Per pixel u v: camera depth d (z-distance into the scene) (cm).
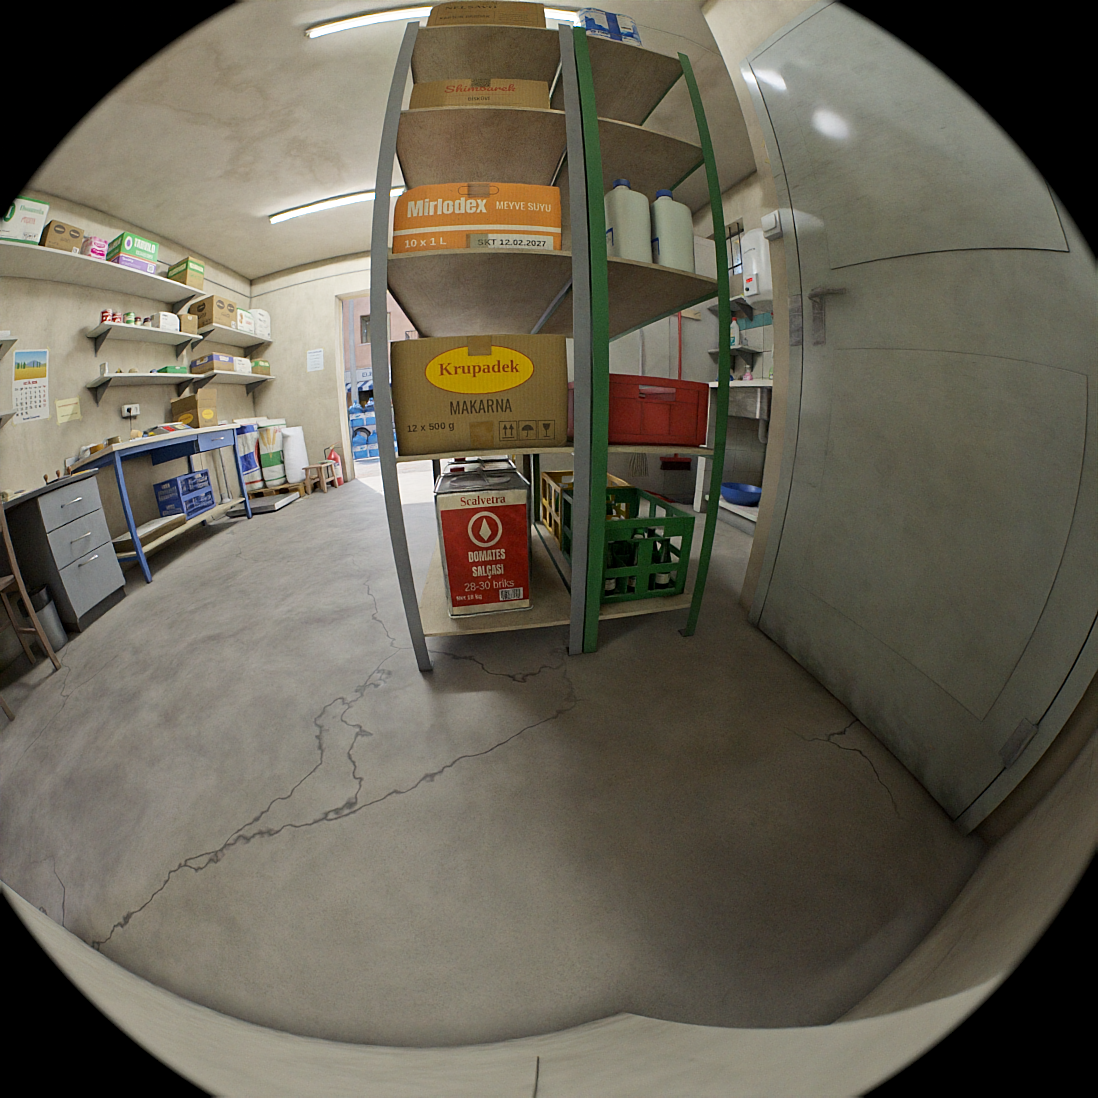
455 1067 7.4
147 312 127.6
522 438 73.5
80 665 62.2
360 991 20.3
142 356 138.3
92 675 60.8
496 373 67.1
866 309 45.9
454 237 55.8
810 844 38.0
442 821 50.8
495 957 29.0
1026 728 17.0
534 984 25.1
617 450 76.1
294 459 309.1
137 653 78.7
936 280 26.1
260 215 150.6
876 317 44.2
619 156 56.1
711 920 31.1
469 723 73.4
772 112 34.0
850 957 16.0
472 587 90.1
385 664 91.4
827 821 40.9
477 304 89.3
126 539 127.0
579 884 40.3
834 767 51.2
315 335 304.8
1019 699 20.3
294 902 30.9
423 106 38.0
